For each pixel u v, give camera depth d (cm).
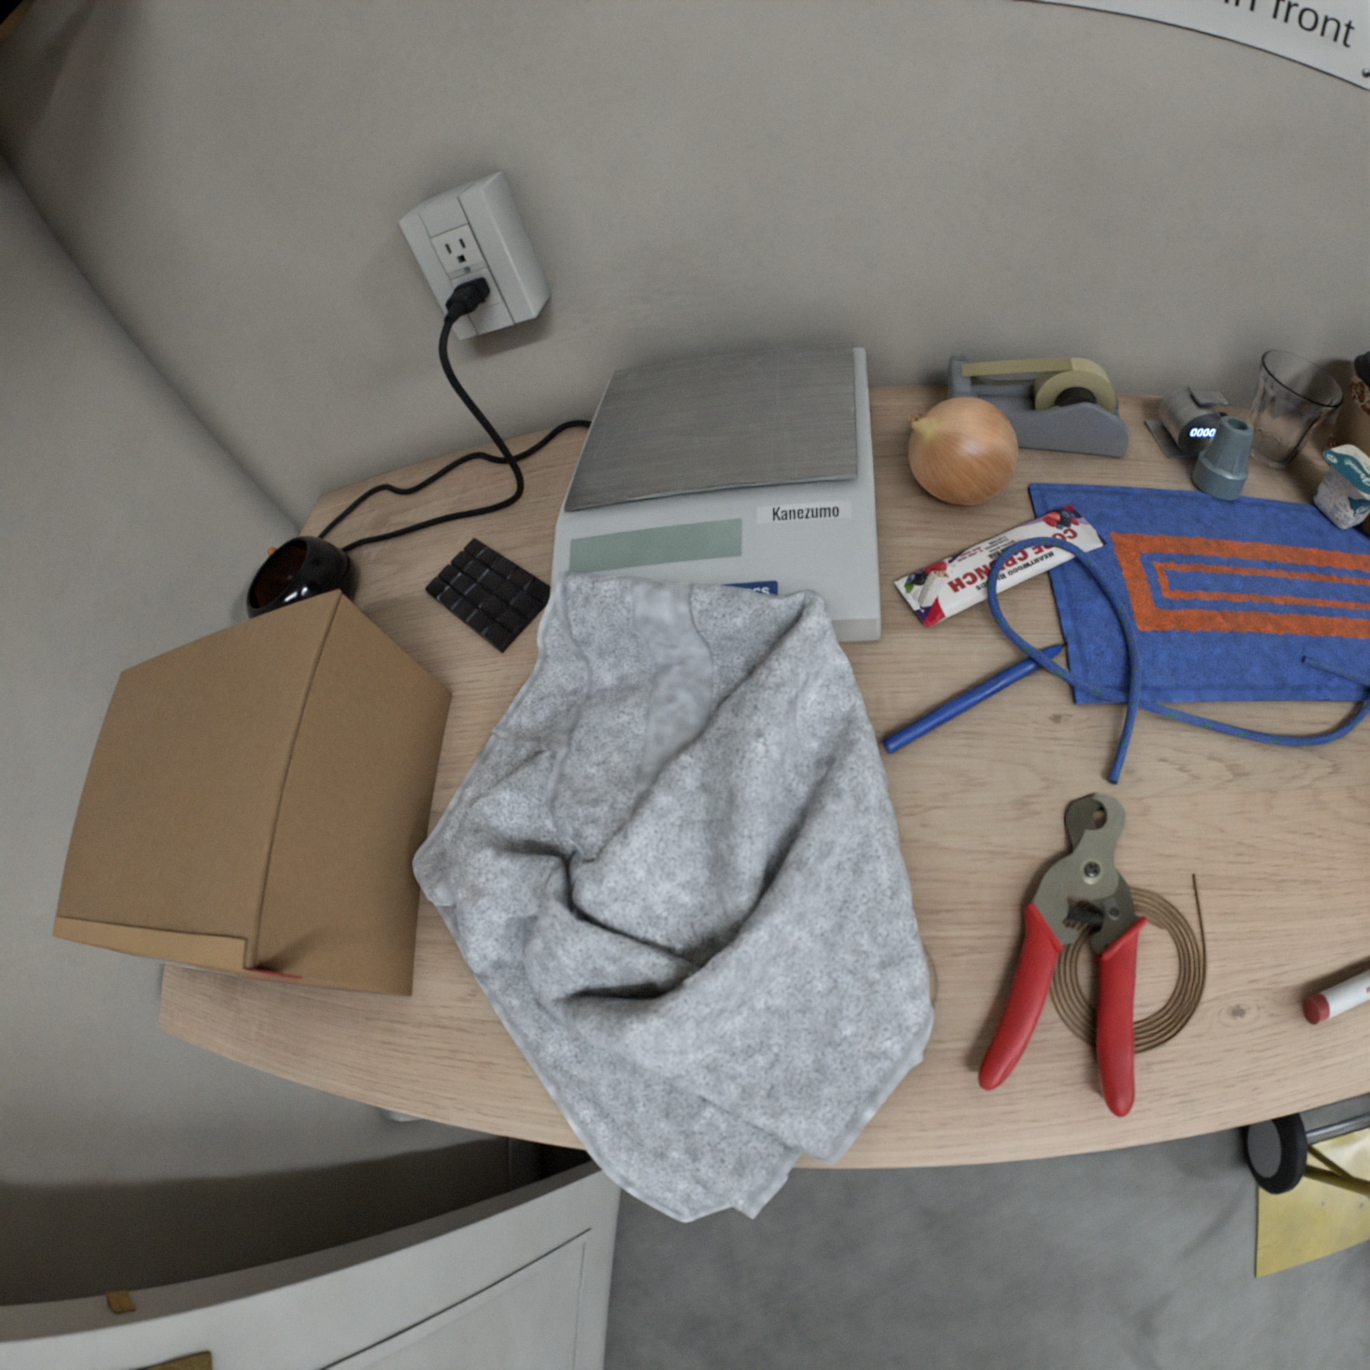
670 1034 27.7
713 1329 93.4
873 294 43.1
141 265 22.3
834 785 33.2
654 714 37.1
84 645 31.3
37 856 26.1
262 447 46.6
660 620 36.8
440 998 33.9
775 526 38.8
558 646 39.1
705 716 37.4
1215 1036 30.6
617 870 30.9
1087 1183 100.9
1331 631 39.2
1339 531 42.9
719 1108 29.6
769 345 47.5
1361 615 39.7
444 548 48.3
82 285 19.6
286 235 27.5
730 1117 29.4
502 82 22.8
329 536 51.7
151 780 26.2
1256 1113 28.6
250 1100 46.9
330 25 13.6
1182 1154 100.9
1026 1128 29.8
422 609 45.8
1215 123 25.6
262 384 39.7
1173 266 37.8
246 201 23.0
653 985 30.3
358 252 31.6
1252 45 18.9
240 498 49.0
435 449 53.3
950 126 29.4
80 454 26.6
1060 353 47.5
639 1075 30.4
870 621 38.6
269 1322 26.8
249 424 43.4
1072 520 42.0
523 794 35.8
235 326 32.9
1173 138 27.6
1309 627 39.4
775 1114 28.4
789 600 36.2
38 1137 19.6
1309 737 36.0
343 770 30.3
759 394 41.9
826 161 32.2
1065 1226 98.1
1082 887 33.5
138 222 18.7
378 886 32.4
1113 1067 29.0
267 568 43.1
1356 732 36.7
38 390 19.6
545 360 46.2
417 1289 46.6
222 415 41.0
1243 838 34.7
